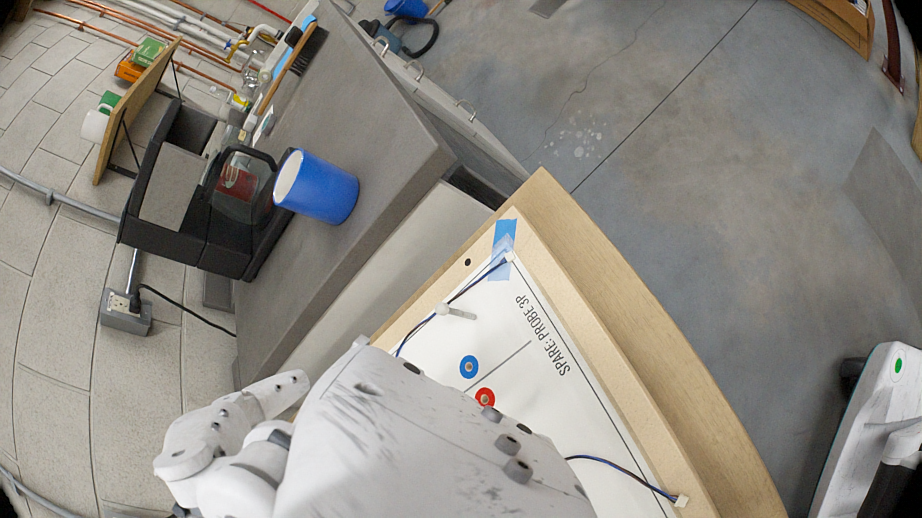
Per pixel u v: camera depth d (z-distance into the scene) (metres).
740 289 0.863
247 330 0.675
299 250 0.591
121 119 0.646
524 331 0.317
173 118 0.488
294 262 0.593
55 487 0.200
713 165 0.994
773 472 0.624
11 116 0.358
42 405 0.278
